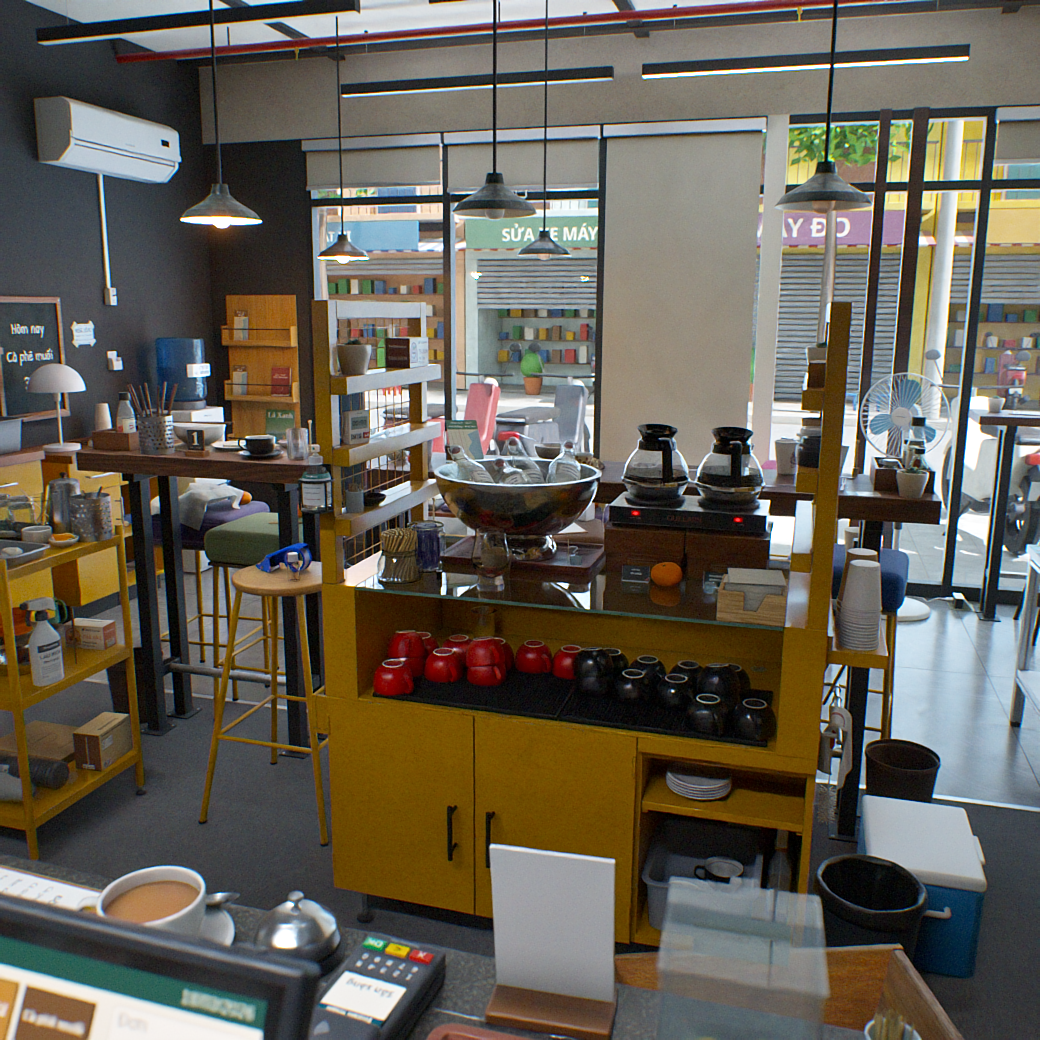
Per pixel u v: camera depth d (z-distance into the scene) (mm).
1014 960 2310
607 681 2248
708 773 2188
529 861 806
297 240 5965
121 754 3015
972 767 3307
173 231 5809
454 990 876
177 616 3609
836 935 2067
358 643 2244
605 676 2249
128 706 3582
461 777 2222
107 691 3924
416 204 5728
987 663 4298
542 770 2158
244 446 3377
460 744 2206
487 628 2611
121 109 5303
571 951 833
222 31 5143
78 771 2921
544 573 2647
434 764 2236
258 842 2817
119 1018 442
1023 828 2911
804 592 2175
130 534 5066
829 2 4185
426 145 5572
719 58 5061
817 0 4193
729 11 4313
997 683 4064
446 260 5712
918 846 2333
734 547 2236
